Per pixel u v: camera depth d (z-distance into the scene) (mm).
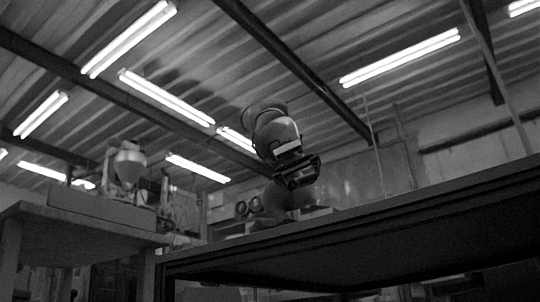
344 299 2233
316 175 1078
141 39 4010
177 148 6457
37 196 7807
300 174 1757
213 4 3714
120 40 3641
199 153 6627
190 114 5037
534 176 660
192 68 4595
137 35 3653
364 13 3941
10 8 3432
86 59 4205
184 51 4309
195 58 4434
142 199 5763
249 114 1570
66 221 614
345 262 1427
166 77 4712
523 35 4289
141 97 5052
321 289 2007
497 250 1594
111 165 5499
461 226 1049
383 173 6010
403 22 4021
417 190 788
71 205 630
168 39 4100
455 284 2804
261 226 1041
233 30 4008
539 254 1683
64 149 6204
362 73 4466
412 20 4054
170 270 1174
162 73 4567
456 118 5559
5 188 7242
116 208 708
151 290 771
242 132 6111
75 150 6174
